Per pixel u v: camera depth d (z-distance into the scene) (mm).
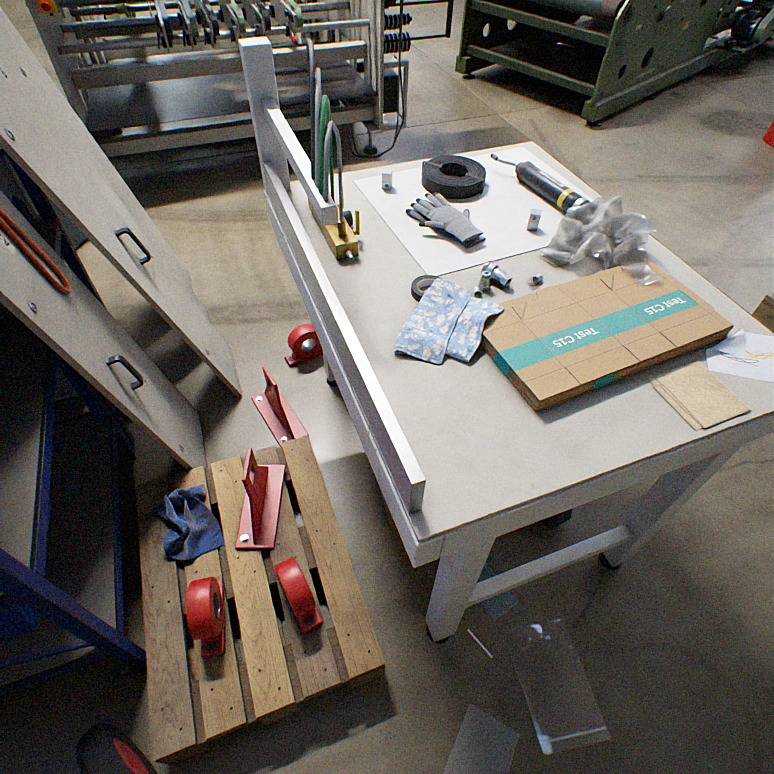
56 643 1289
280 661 1365
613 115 4129
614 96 3911
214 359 2000
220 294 2580
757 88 4572
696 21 4168
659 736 1388
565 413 977
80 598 1362
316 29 3016
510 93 4403
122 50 4231
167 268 2169
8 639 1272
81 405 1788
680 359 1077
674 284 1181
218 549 1581
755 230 3046
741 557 1722
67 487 1577
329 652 1381
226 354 2205
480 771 1332
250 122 3204
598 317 1102
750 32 4590
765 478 1925
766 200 3279
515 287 1227
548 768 1338
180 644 1388
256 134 1375
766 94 4481
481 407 983
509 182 1556
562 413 977
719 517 1817
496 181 1559
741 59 5086
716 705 1438
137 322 2435
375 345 1090
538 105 4240
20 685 1257
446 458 906
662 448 928
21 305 1138
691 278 1261
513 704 1432
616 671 1490
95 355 1391
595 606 1609
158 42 2648
